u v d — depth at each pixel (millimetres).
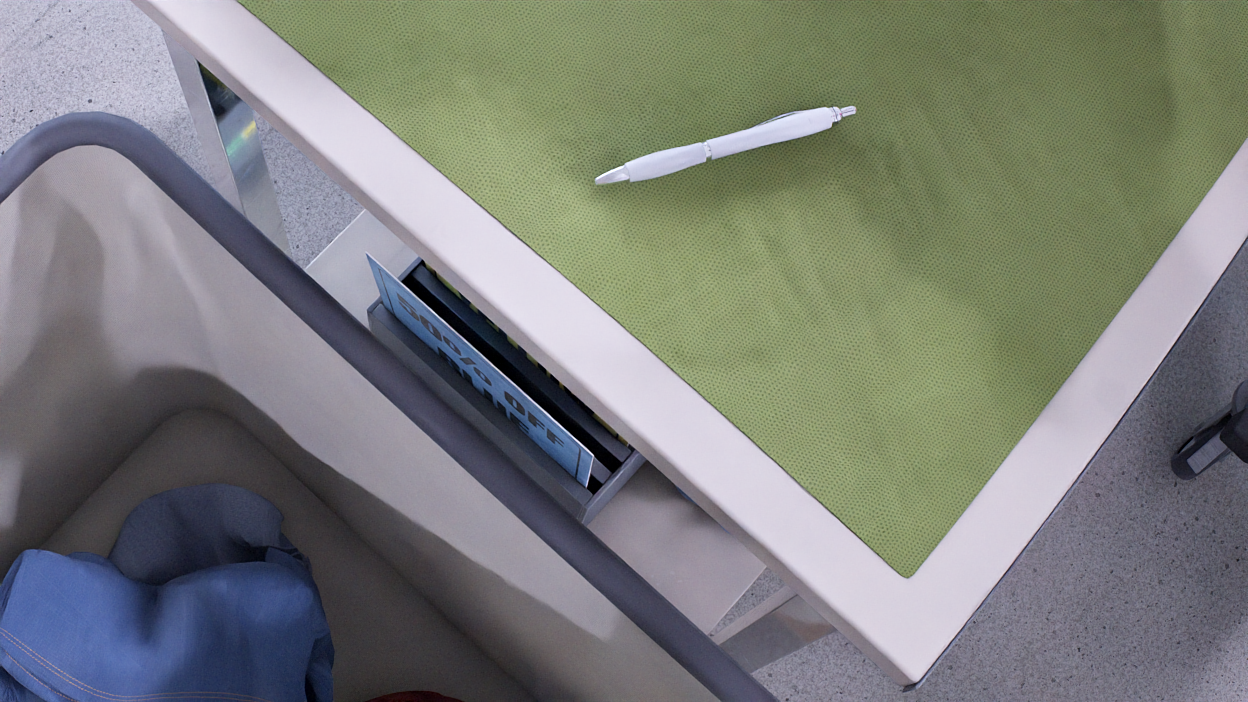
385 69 825
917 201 797
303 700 1166
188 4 840
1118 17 827
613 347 780
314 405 1137
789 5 831
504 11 834
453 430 913
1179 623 1507
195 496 1324
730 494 757
